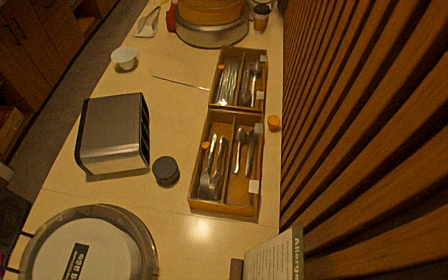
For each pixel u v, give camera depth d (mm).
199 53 933
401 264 153
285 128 695
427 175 143
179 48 949
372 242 195
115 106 652
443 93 136
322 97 390
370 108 232
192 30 883
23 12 1494
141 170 670
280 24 1042
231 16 870
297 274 280
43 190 634
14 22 1440
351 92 280
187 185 647
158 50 942
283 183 621
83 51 2316
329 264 274
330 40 389
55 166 673
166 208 614
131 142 592
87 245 479
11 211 1410
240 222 597
